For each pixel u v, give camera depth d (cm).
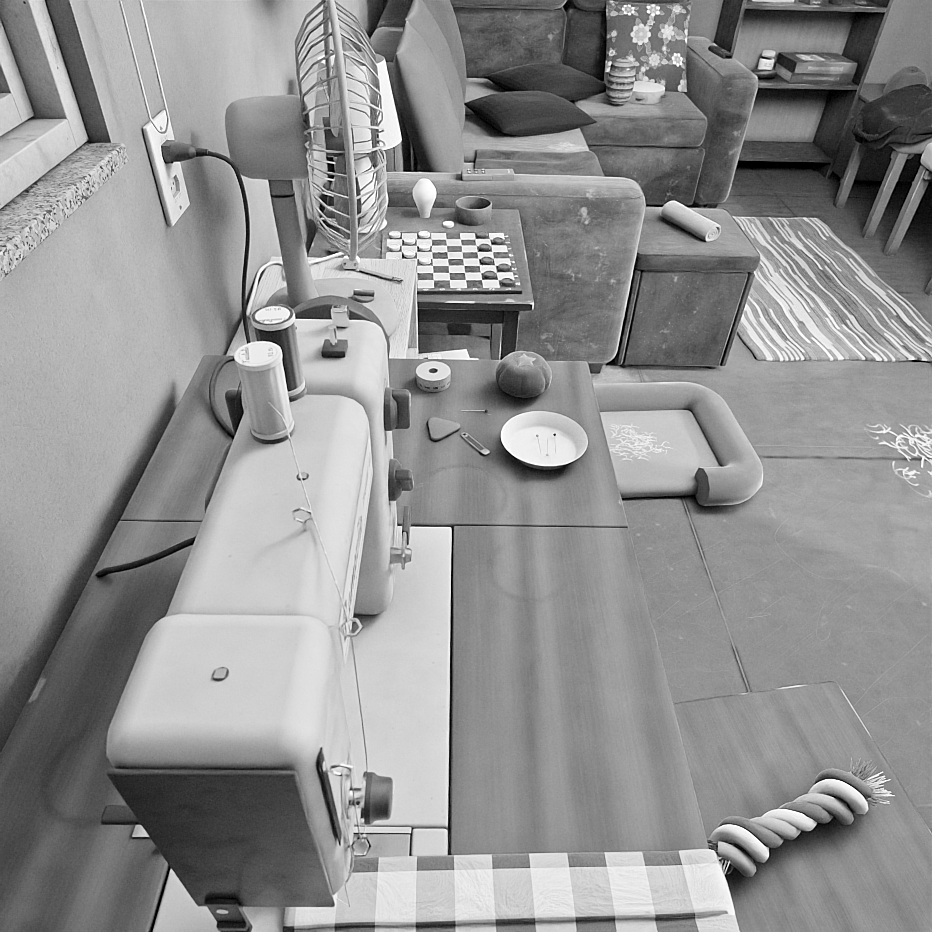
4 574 57.0
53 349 63.5
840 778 76.1
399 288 126.0
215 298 106.5
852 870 73.4
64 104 68.6
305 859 32.0
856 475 190.3
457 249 160.0
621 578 63.8
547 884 44.5
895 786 80.2
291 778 26.6
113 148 72.0
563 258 193.3
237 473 38.5
